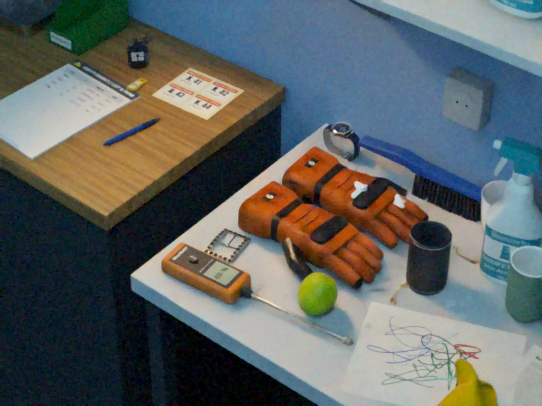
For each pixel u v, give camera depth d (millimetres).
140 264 2400
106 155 2384
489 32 1911
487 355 2017
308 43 2484
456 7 1973
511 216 2066
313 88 2532
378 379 1975
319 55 2479
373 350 2027
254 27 2566
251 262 2201
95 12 2673
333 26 2418
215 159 2483
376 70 2395
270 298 2127
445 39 2248
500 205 2078
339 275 2141
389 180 2337
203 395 2791
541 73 1843
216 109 2510
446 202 2332
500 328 2069
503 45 1880
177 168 2368
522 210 2054
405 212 2252
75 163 2363
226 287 2103
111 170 2346
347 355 2018
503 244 2102
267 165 2656
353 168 2425
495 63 2197
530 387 1959
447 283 2159
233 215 2306
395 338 2049
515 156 2019
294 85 2565
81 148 2402
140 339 2496
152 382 2333
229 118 2486
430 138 2382
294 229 2187
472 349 2028
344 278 2132
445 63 2273
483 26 1926
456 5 1978
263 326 2072
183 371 2681
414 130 2400
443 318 2087
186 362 2677
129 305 2420
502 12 1963
